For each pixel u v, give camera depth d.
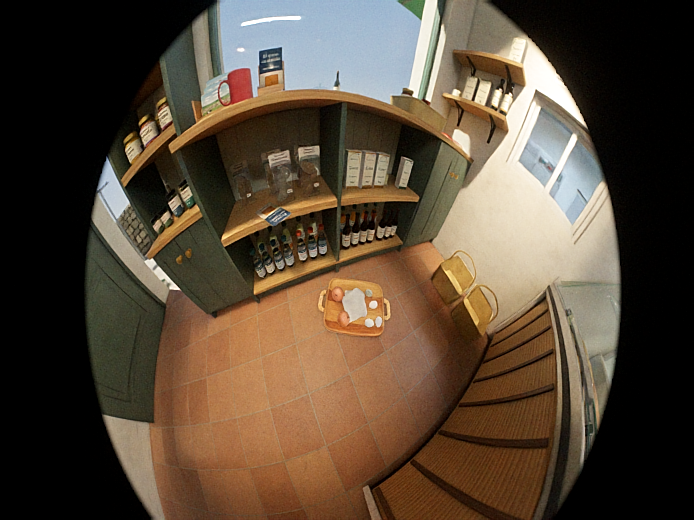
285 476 0.379
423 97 0.538
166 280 0.643
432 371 0.719
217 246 0.423
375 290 0.938
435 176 0.664
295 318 0.788
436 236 1.252
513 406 0.208
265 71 0.175
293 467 0.413
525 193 0.341
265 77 0.193
